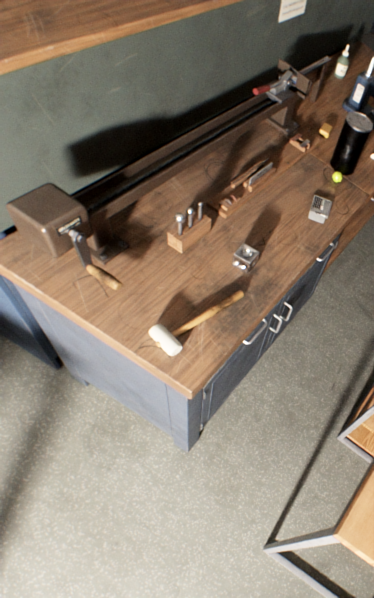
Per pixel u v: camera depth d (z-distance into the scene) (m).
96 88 0.972
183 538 1.495
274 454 1.759
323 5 1.632
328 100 1.756
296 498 1.709
